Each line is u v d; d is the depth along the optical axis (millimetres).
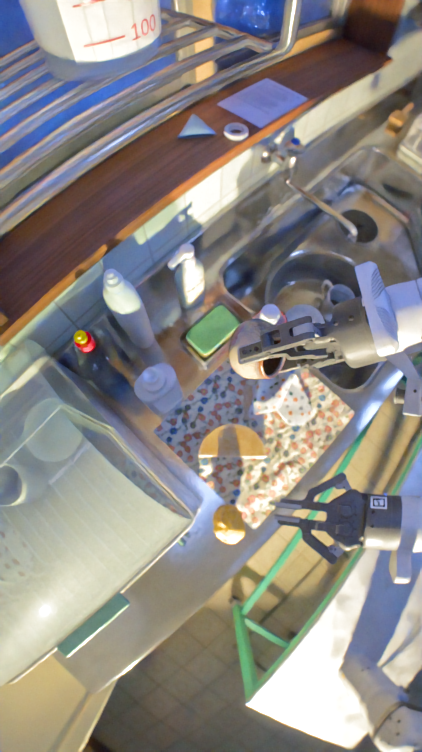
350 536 421
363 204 1174
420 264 1077
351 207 1173
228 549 669
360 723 568
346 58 767
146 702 1175
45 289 539
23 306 531
